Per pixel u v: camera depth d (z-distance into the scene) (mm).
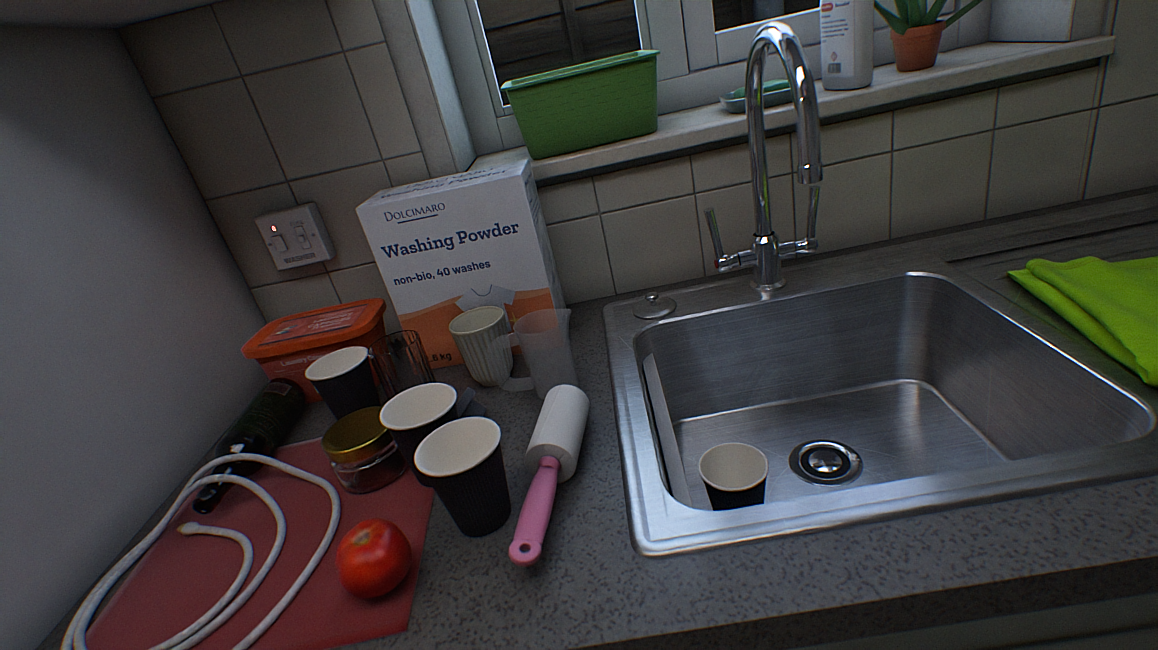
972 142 865
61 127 665
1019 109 846
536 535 488
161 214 789
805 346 855
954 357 785
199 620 508
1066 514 433
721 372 870
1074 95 839
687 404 890
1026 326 645
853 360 864
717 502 661
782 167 875
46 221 625
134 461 673
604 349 804
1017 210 913
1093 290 641
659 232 916
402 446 587
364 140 844
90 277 664
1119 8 790
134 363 699
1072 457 475
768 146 861
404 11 780
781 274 853
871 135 857
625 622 430
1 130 596
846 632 420
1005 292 726
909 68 869
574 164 844
